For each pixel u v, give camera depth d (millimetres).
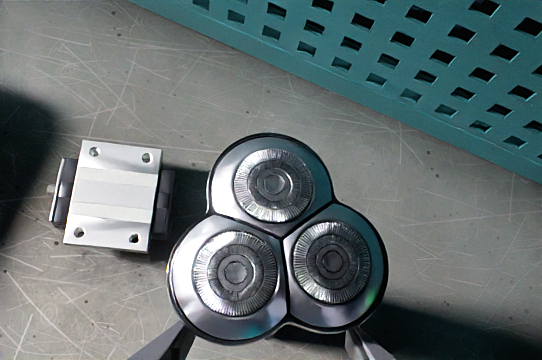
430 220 324
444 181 333
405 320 306
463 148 337
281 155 157
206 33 333
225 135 321
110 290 289
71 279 288
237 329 144
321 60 312
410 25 258
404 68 289
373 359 141
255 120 327
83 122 312
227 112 326
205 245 147
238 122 325
